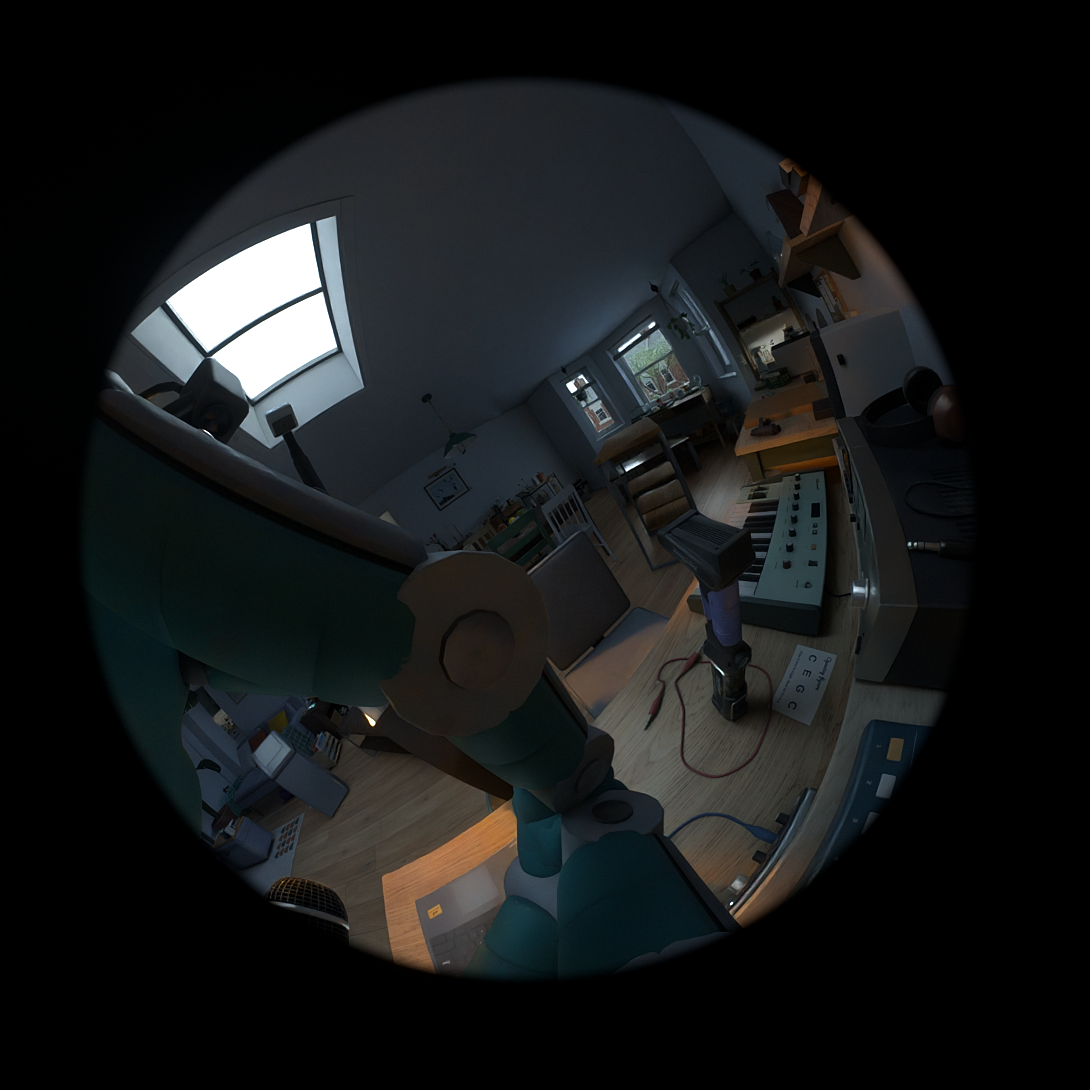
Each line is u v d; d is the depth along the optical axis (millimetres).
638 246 1170
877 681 65
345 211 278
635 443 1431
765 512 483
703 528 192
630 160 348
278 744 969
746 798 135
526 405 4896
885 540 81
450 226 579
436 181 333
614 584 978
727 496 1879
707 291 1484
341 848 583
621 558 2263
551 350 2831
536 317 1817
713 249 1106
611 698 685
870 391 148
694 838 129
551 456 5080
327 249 446
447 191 395
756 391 964
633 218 824
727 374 2257
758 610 320
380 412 1781
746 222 630
